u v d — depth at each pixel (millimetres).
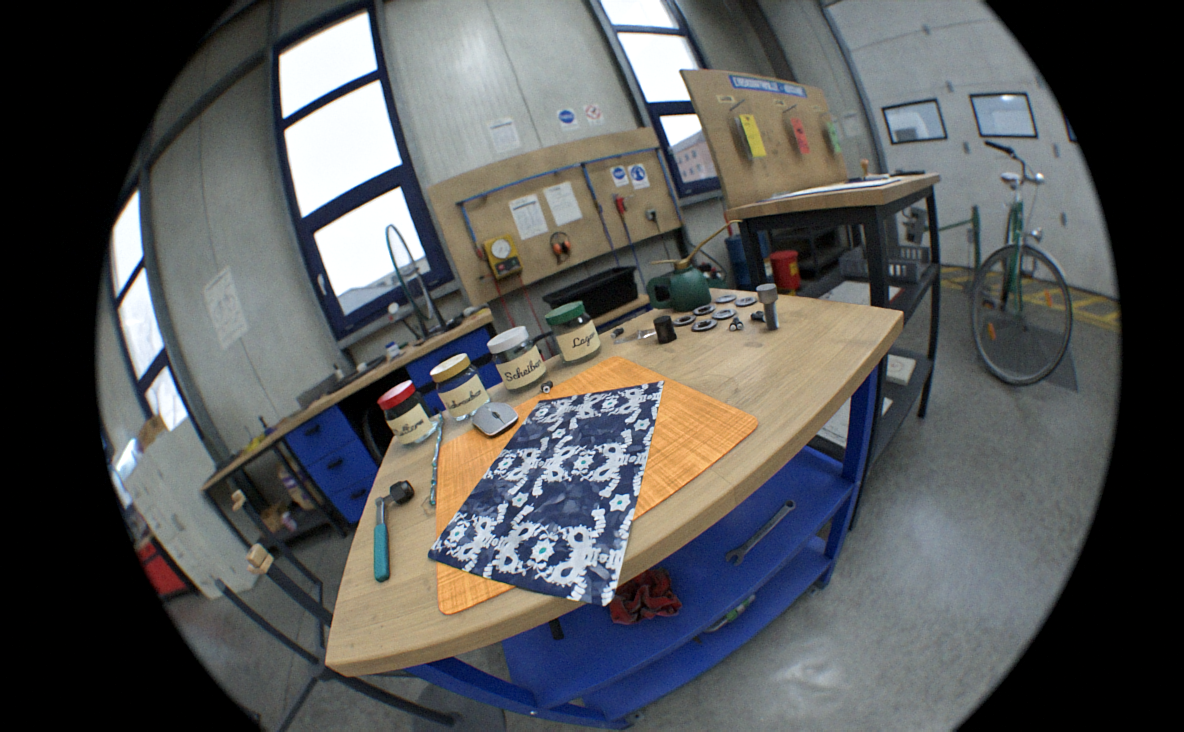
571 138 2234
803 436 254
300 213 1446
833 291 820
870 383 375
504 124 2001
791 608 631
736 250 2507
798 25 1919
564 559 207
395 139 1625
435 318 2153
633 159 2310
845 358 305
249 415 1541
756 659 535
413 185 1773
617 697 440
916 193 530
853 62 1711
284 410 1711
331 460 1342
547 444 363
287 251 1526
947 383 1003
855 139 2326
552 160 2074
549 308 2494
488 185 1946
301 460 1252
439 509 303
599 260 2569
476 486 325
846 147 2483
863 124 2074
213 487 936
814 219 550
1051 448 350
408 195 1764
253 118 1005
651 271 2779
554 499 273
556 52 1960
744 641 486
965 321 1255
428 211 1866
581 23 1938
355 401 1545
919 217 1505
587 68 2102
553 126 2151
